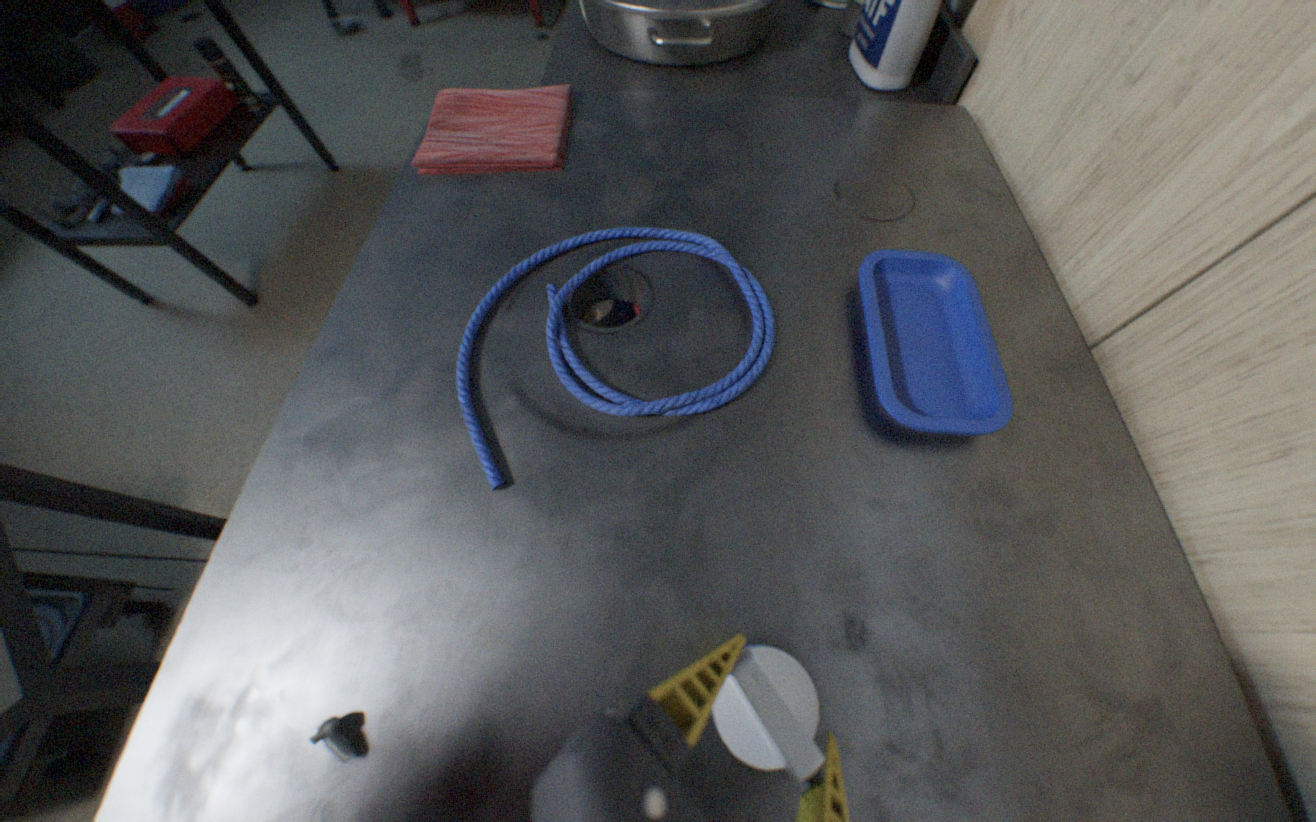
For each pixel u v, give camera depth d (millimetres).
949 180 366
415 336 283
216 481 1153
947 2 470
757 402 264
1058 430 259
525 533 227
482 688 195
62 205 1175
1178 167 242
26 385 1279
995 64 395
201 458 1182
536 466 243
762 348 283
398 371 270
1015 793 179
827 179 363
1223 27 217
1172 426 244
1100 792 179
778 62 491
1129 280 271
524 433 252
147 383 1288
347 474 239
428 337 282
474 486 238
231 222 1614
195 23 2379
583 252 319
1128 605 214
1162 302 251
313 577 215
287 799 174
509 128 380
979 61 418
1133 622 210
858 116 408
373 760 181
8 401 1252
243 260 1525
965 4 439
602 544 225
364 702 191
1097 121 293
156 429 1219
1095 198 296
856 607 213
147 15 2406
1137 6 263
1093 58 295
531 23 2366
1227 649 213
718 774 182
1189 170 236
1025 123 360
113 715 905
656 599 213
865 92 465
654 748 118
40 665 331
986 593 216
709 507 235
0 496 429
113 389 1277
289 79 2087
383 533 225
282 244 1562
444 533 226
